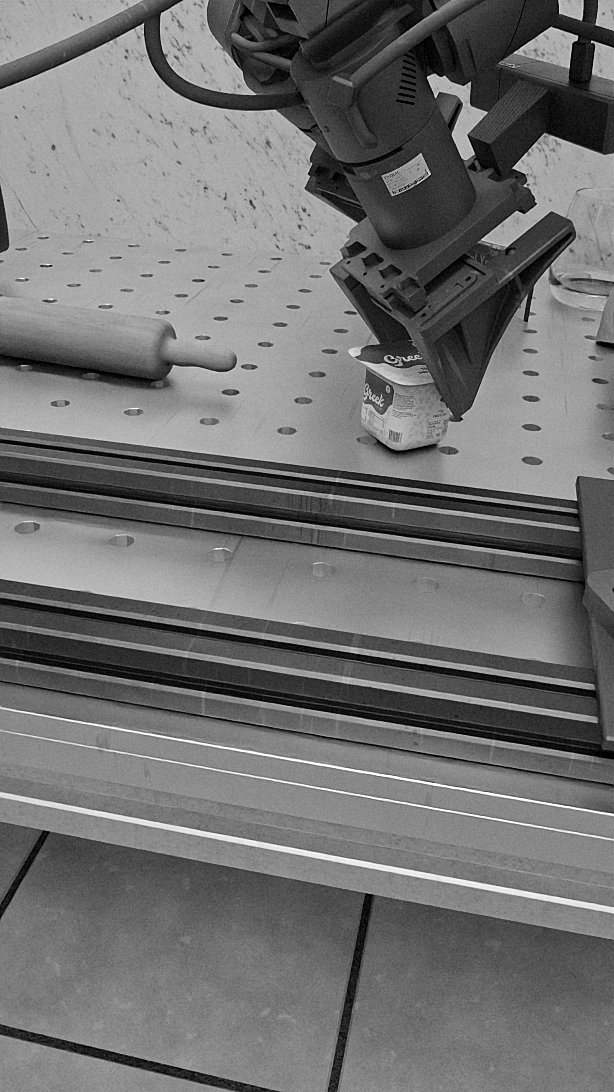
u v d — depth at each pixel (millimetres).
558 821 331
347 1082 997
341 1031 1049
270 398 632
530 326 792
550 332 781
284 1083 993
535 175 883
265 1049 1024
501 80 514
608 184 874
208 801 378
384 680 334
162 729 352
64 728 357
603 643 349
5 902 1175
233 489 461
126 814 396
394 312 498
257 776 351
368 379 564
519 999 1088
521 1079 1006
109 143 946
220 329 751
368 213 491
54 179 976
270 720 351
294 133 907
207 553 460
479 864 381
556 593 442
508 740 336
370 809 348
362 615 420
